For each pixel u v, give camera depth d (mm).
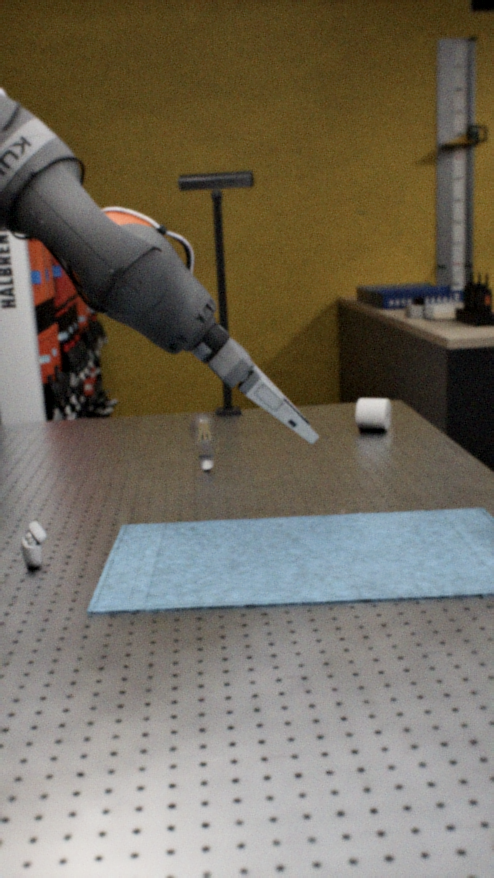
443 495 1381
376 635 919
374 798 658
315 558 1131
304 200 4134
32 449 1824
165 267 1097
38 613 1015
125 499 1442
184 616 988
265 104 4019
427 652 878
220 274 2005
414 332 2874
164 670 867
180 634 944
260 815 645
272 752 722
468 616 953
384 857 596
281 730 753
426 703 784
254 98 4009
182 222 4114
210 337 1175
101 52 3913
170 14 3898
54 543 1248
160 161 4042
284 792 670
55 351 2526
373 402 1812
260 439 1813
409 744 724
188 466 1629
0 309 2159
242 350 1198
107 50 3913
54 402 2362
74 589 1080
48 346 2392
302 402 4364
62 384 2494
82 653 911
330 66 4003
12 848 622
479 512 1279
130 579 1092
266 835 623
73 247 1073
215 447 1764
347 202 4152
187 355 4263
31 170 1073
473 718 757
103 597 1041
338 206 4153
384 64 4019
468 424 2575
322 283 4233
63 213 1069
